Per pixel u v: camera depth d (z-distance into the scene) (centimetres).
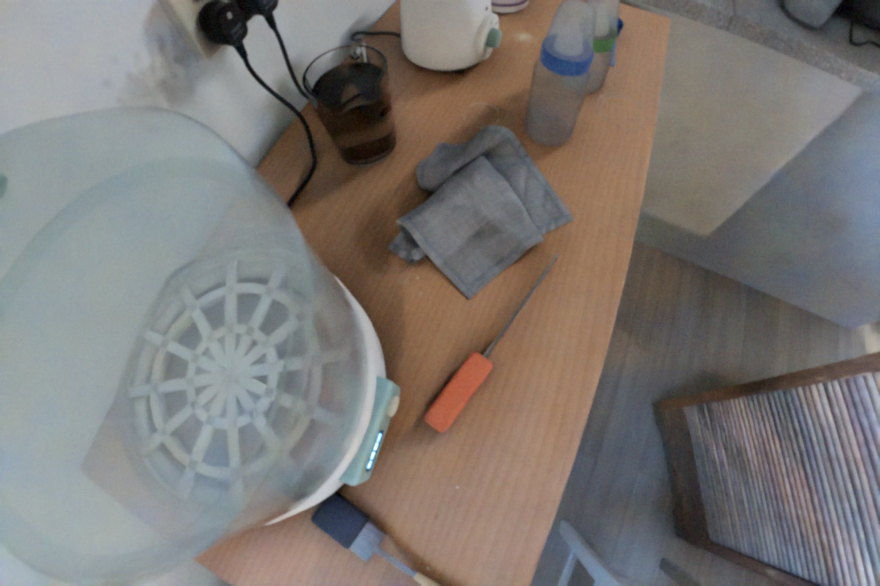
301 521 31.7
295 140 48.4
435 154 46.2
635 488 110.0
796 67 63.6
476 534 31.3
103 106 27.2
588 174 45.3
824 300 120.4
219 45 33.7
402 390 36.2
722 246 122.7
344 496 32.6
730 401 81.1
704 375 122.6
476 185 41.3
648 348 126.9
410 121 49.0
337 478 27.3
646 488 109.8
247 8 33.7
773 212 99.3
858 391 48.5
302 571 30.0
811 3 57.3
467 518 31.8
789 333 127.0
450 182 41.2
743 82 72.2
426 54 49.1
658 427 115.7
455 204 40.7
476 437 34.5
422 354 37.5
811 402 57.9
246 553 30.4
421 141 47.6
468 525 31.6
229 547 30.6
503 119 48.8
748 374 122.0
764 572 66.3
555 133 47.9
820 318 128.8
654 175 109.4
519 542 30.9
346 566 30.2
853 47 57.3
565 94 50.7
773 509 66.1
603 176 45.2
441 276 40.6
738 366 123.2
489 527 31.5
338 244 42.2
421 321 38.8
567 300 39.3
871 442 45.9
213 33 31.4
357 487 32.9
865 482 46.5
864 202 80.6
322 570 30.1
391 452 34.1
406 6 44.7
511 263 40.8
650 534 104.4
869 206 80.7
